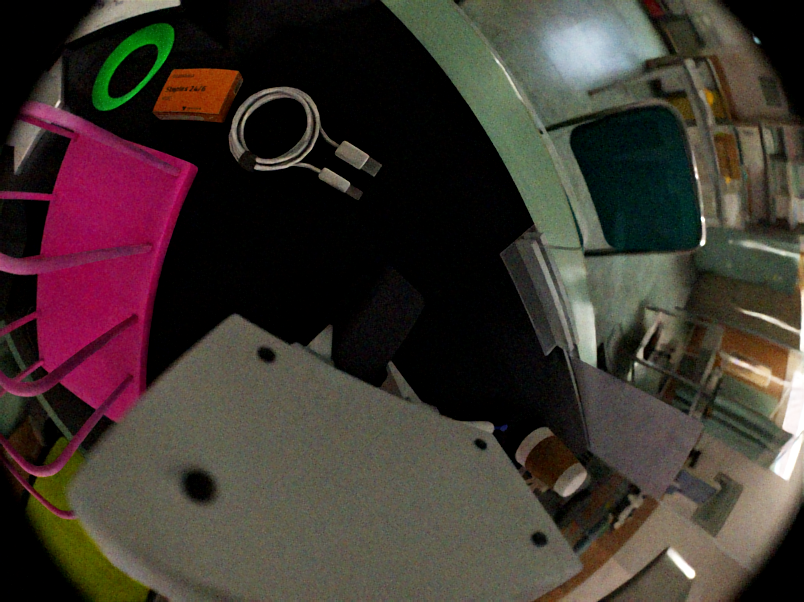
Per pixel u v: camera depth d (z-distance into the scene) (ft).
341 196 0.619
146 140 0.377
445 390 0.867
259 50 0.418
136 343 0.453
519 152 0.778
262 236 0.578
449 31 0.581
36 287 0.255
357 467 0.186
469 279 0.795
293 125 0.528
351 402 0.269
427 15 0.539
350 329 0.509
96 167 0.288
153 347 0.520
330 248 0.643
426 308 0.771
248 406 0.171
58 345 0.312
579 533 4.455
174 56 0.311
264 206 0.561
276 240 0.593
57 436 0.648
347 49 0.500
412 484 0.200
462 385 0.887
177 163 0.404
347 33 0.480
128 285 0.418
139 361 0.463
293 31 0.427
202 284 0.547
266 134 0.511
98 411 0.288
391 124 0.607
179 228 0.490
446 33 0.581
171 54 0.303
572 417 1.238
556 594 5.091
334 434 0.207
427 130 0.642
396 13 0.511
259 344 0.254
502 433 1.038
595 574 4.908
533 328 0.940
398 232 0.691
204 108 0.387
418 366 0.809
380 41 0.517
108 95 0.239
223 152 0.484
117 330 0.352
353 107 0.563
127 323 0.395
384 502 0.165
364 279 0.640
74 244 0.306
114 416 0.440
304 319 0.663
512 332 0.906
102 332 0.398
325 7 0.422
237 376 0.191
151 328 0.509
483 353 0.883
